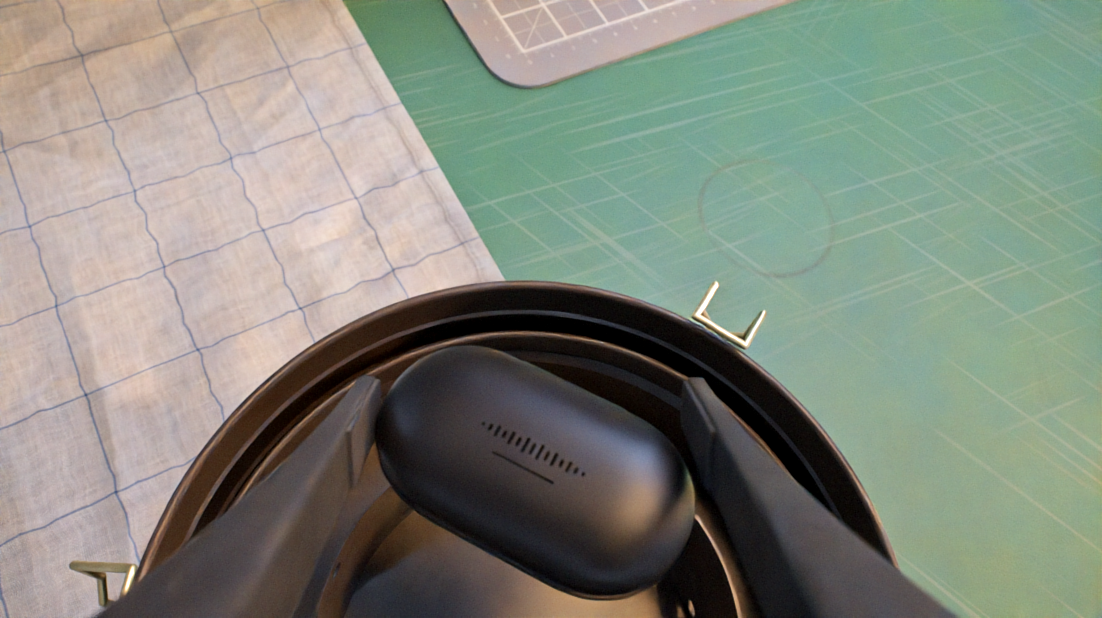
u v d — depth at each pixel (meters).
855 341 0.352
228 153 0.355
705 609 0.267
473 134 0.378
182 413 0.300
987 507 0.324
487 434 0.157
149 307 0.318
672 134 0.394
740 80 0.416
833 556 0.106
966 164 0.408
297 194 0.350
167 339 0.313
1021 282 0.378
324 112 0.372
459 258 0.346
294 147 0.361
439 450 0.156
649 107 0.400
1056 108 0.435
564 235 0.359
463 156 0.372
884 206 0.389
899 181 0.398
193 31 0.385
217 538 0.108
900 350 0.353
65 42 0.373
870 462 0.326
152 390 0.302
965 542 0.316
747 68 0.421
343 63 0.387
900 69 0.434
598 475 0.153
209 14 0.391
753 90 0.414
